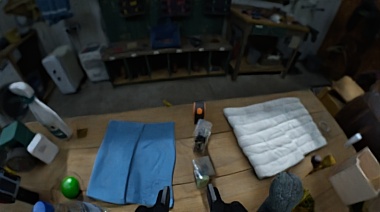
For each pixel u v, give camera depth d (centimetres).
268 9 171.6
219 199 14.8
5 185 14.5
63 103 151.1
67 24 129.9
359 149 47.7
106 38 160.8
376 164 26.7
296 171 39.1
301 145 44.6
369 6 99.6
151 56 196.2
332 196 32.1
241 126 47.1
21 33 108.9
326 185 34.9
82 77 175.0
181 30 177.4
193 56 211.3
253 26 138.6
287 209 13.5
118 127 45.9
